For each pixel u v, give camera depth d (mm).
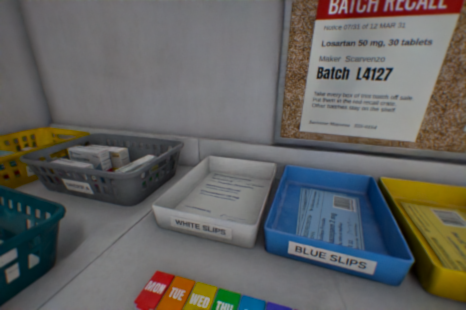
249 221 386
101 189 434
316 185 502
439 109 403
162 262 312
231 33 484
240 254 325
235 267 304
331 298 262
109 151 550
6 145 656
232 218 393
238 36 482
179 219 352
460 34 361
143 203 451
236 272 296
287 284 279
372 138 455
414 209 416
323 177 492
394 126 435
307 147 516
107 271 298
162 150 634
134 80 605
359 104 441
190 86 558
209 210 416
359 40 406
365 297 263
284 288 274
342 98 447
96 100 673
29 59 684
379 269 271
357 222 382
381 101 427
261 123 532
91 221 397
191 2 489
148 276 291
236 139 567
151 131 646
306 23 424
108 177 405
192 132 602
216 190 484
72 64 655
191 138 590
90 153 512
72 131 674
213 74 529
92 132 700
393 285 274
